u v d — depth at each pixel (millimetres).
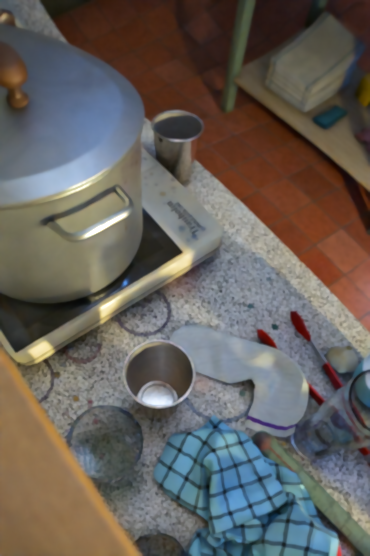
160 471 520
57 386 565
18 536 127
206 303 625
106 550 127
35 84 392
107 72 419
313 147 2062
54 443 139
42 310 537
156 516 510
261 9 2468
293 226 1838
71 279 488
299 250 1789
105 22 2370
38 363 576
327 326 620
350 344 611
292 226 1837
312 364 596
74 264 465
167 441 535
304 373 590
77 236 372
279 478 509
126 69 2245
